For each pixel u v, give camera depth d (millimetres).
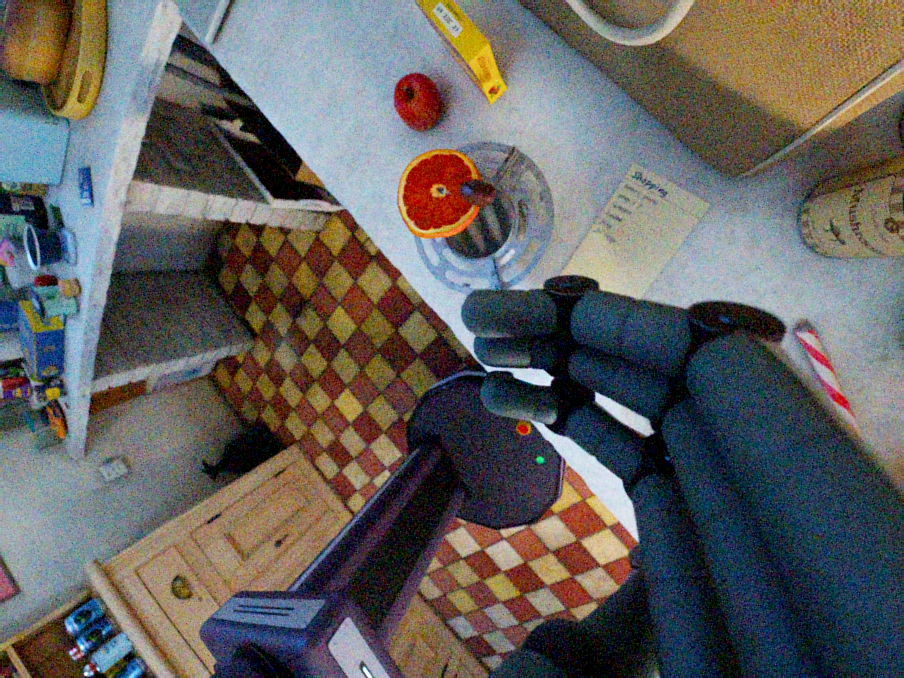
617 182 297
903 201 154
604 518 1186
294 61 398
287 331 1612
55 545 1042
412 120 320
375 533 715
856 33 101
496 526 1070
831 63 118
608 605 61
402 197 290
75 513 1149
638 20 182
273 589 1258
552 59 294
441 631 1616
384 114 369
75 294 798
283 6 387
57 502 1126
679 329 54
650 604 53
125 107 563
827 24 106
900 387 243
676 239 288
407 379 1387
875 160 222
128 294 1356
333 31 369
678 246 288
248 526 1360
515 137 321
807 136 160
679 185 279
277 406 1769
